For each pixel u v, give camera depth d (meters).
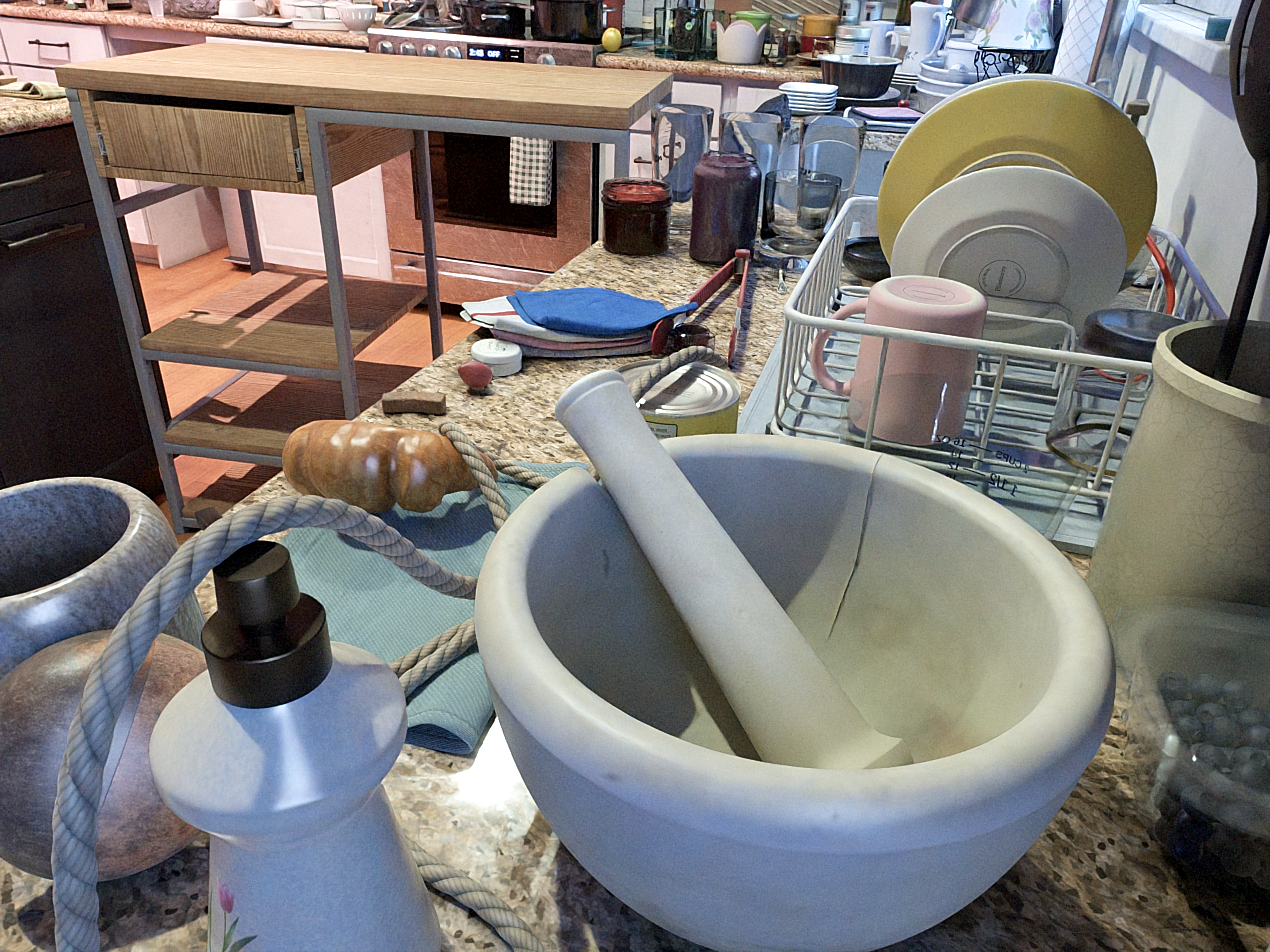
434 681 0.453
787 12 3.147
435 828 0.387
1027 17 1.723
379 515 0.586
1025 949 0.351
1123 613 0.475
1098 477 0.589
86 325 1.984
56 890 0.226
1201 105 1.081
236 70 1.770
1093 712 0.281
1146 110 1.020
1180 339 0.470
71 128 1.863
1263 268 0.774
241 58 1.922
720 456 0.418
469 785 0.407
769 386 0.770
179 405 2.771
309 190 1.740
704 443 0.417
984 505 0.379
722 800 0.250
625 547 0.416
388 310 2.161
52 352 1.920
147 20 3.280
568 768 0.273
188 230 3.914
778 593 0.439
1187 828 0.362
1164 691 0.426
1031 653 0.344
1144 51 1.513
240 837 0.246
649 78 1.903
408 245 3.346
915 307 0.602
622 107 1.576
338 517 0.276
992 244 0.703
